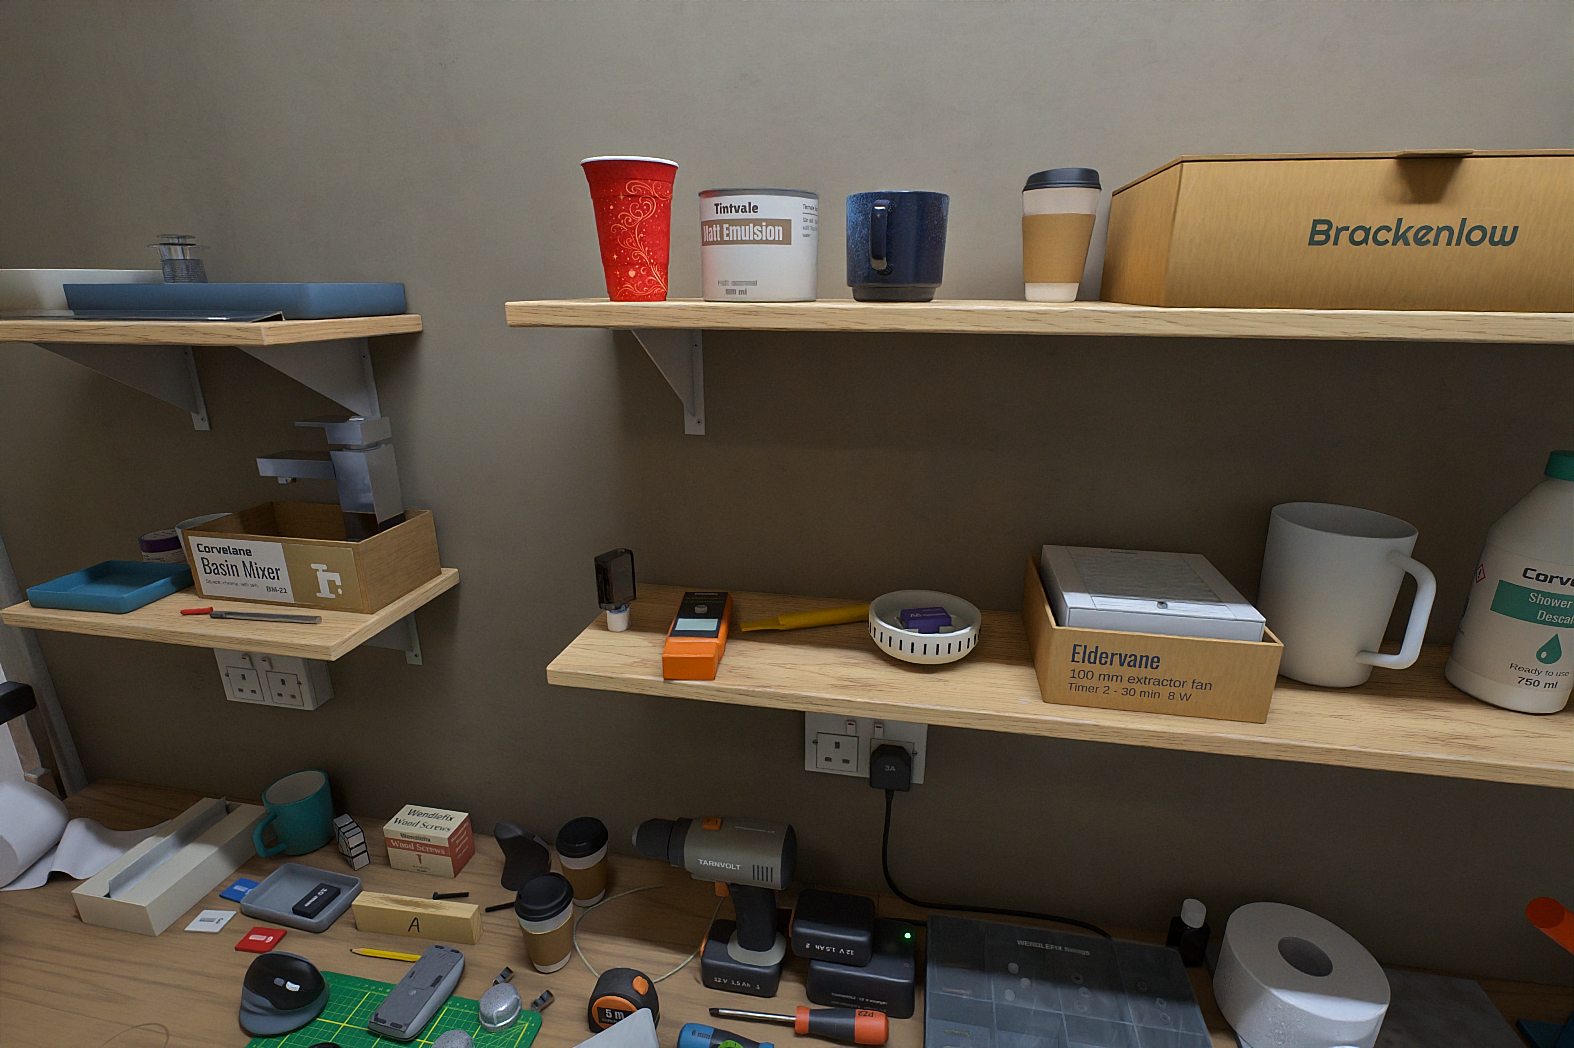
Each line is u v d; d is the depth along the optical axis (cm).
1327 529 72.7
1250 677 61.2
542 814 106.3
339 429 81.6
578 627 95.3
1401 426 70.9
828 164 73.1
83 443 100.9
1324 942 80.4
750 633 78.2
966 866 95.7
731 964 84.2
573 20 73.2
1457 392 69.1
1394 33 61.8
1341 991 74.8
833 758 89.7
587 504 89.6
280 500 97.8
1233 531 76.8
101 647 112.5
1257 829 86.6
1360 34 62.3
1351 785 82.9
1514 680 63.2
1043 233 63.5
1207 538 77.5
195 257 83.2
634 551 90.4
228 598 85.4
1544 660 61.7
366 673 104.2
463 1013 82.1
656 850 82.1
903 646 69.4
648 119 74.8
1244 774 84.8
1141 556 74.9
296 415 93.2
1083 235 63.2
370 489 83.3
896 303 59.5
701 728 96.6
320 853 105.5
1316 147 65.3
